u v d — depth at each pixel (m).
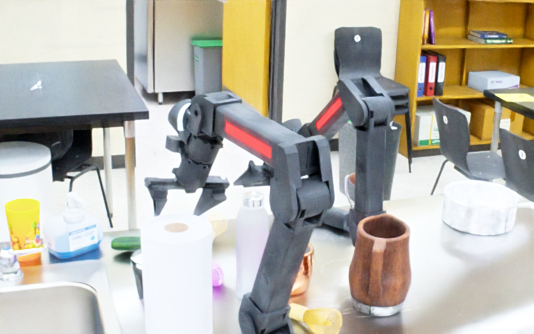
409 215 1.941
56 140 3.388
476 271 1.638
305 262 1.465
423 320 1.421
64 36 4.366
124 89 3.174
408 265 1.426
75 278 1.489
